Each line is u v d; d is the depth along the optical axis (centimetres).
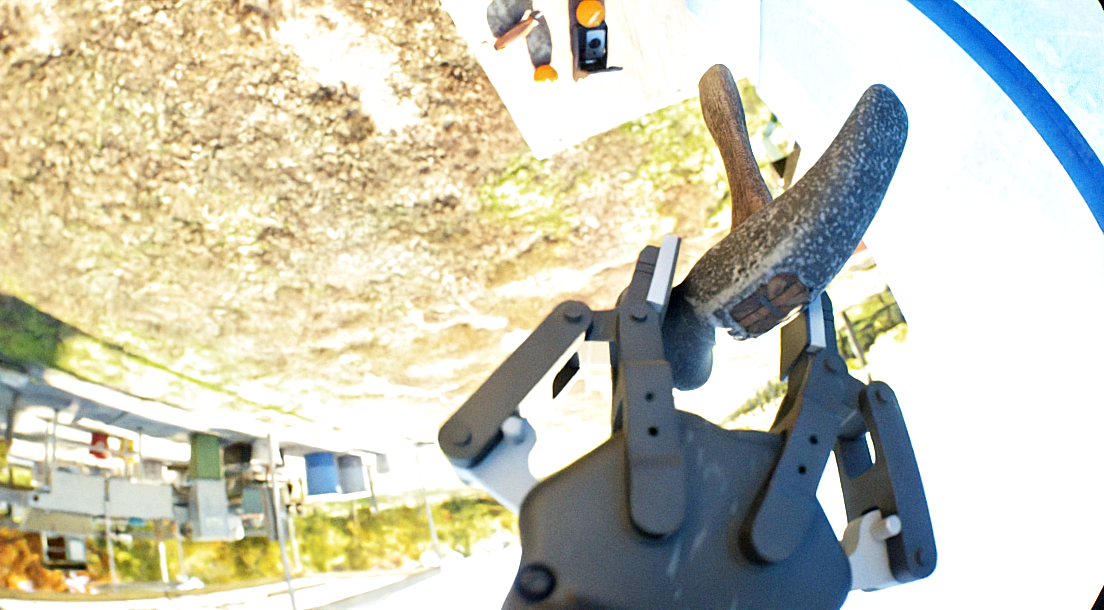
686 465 8.9
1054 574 9.4
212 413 324.9
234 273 168.6
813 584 6.5
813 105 33.3
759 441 9.2
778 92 38.9
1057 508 10.8
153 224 126.4
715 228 239.5
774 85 39.0
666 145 168.1
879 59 21.0
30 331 142.8
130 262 137.4
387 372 324.8
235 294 182.5
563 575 7.5
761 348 644.4
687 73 66.9
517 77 61.7
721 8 41.8
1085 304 9.3
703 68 66.2
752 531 6.9
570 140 77.3
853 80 25.4
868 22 20.0
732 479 8.5
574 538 8.1
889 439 8.3
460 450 9.5
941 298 23.9
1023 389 15.3
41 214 95.1
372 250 184.6
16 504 231.0
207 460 360.9
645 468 8.2
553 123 72.4
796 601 6.3
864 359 592.2
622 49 60.3
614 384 12.6
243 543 1248.9
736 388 1157.1
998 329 17.6
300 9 83.7
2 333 130.8
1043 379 13.3
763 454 8.8
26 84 57.3
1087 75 5.5
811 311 11.6
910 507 6.9
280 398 321.1
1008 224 14.7
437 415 491.7
